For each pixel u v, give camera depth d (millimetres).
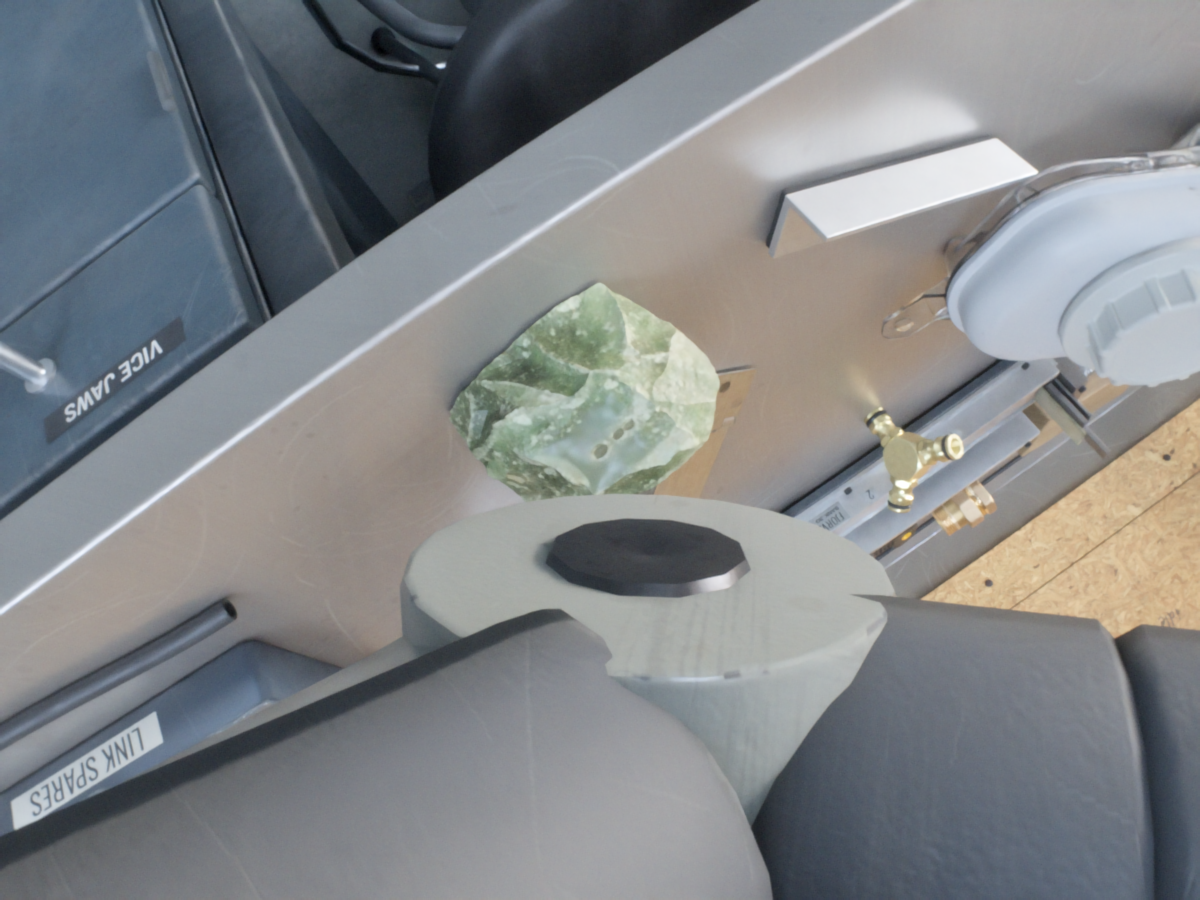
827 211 294
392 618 420
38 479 337
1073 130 377
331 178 819
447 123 554
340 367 259
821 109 276
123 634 309
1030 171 326
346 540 340
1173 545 903
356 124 1152
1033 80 325
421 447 316
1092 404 759
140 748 346
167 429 270
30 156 447
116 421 336
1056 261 328
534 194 263
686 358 285
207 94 452
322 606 373
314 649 403
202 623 320
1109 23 319
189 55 478
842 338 428
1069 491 979
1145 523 922
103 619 295
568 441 281
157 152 404
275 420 262
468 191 272
